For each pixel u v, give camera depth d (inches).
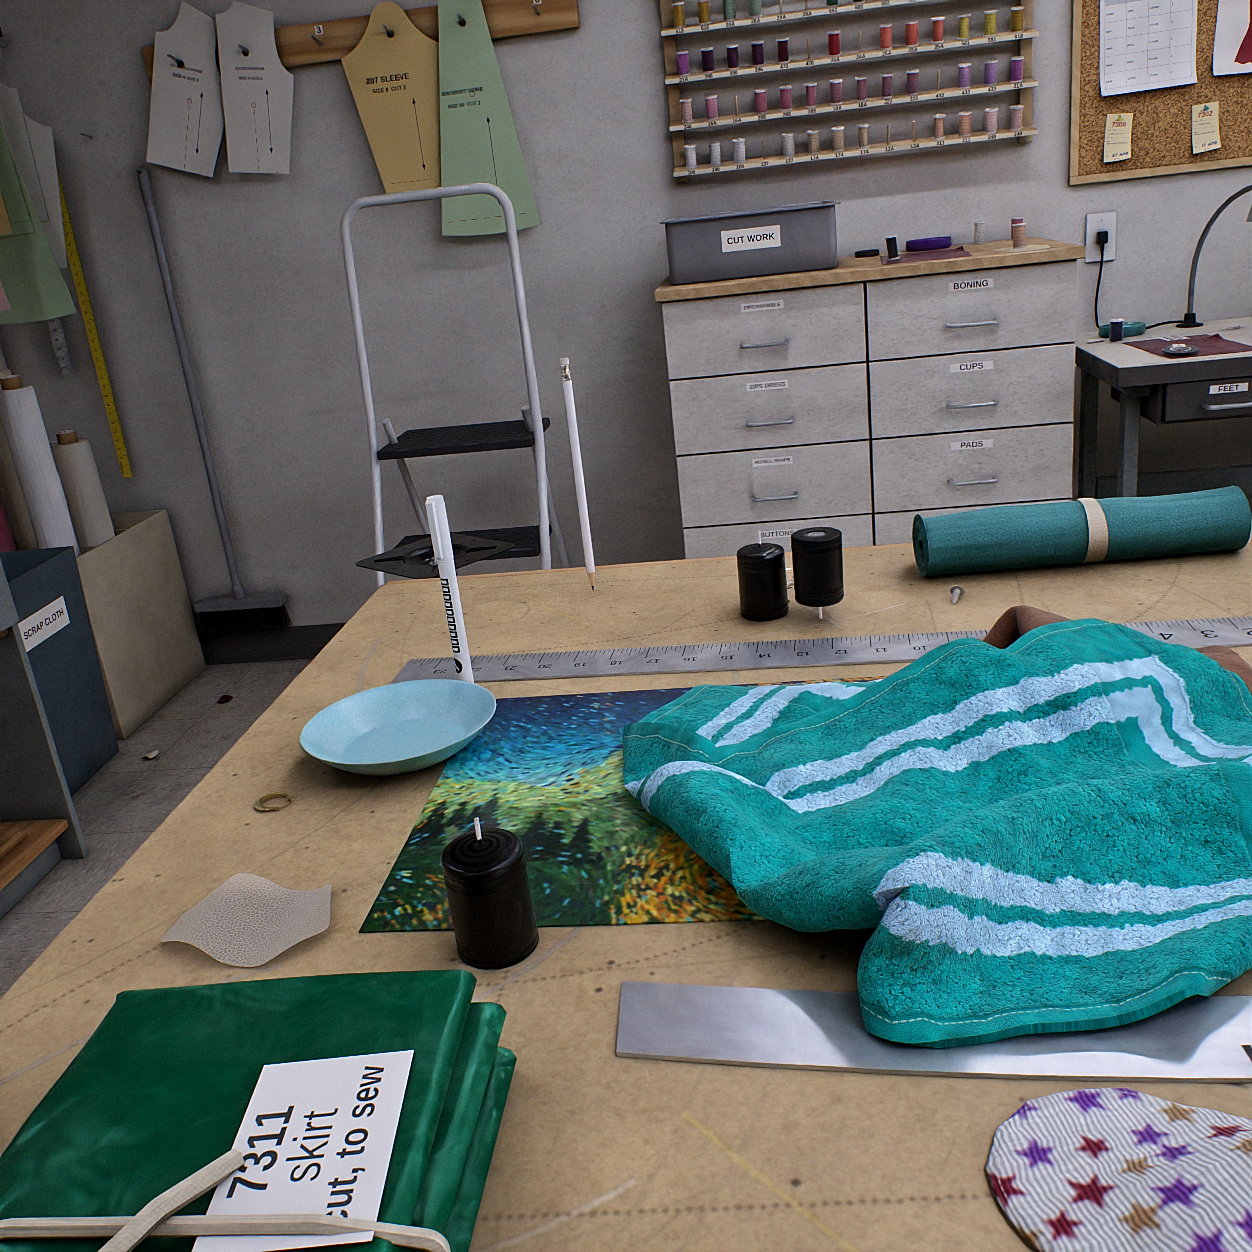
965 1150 14.85
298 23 114.75
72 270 124.60
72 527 117.85
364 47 113.35
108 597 120.43
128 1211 13.21
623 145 115.67
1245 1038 16.03
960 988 17.20
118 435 130.59
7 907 91.45
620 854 22.37
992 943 17.83
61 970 20.83
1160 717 23.17
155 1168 13.78
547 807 24.44
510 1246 14.23
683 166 115.13
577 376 124.24
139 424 131.17
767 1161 15.03
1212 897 18.49
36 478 114.11
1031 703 23.10
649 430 125.50
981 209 114.40
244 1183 13.29
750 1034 17.19
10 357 129.93
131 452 132.46
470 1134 14.43
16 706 93.80
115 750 118.15
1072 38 107.95
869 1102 15.79
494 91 113.11
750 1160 15.07
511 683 31.17
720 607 35.00
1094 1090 15.36
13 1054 18.75
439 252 121.14
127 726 122.32
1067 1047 16.24
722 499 108.03
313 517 133.00
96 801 108.61
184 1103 14.75
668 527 129.13
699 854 21.06
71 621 111.26
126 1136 14.27
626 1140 15.62
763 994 18.00
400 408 127.45
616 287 120.57
